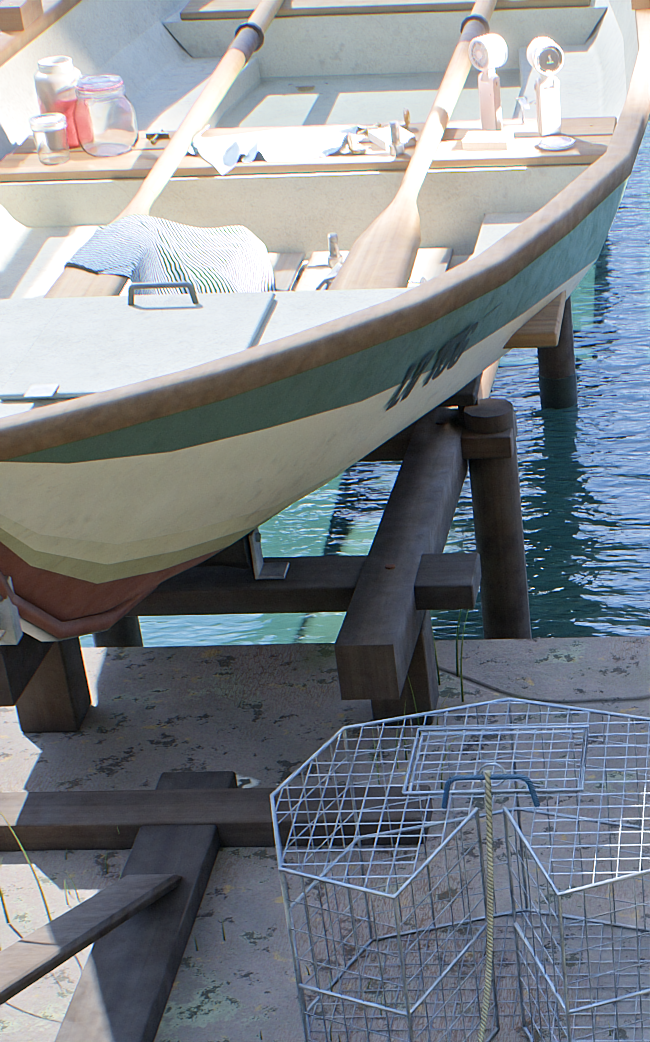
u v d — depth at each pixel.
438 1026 3.130
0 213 4.572
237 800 3.547
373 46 5.657
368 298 3.489
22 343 3.389
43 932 2.905
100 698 3.937
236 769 3.721
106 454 2.675
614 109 4.987
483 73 4.607
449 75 4.881
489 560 4.428
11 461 2.556
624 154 3.857
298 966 3.103
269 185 4.558
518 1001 3.164
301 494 3.339
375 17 5.619
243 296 3.482
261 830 3.504
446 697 3.776
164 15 5.672
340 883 2.788
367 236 4.071
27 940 2.853
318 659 4.023
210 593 3.676
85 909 3.065
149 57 5.525
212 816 3.511
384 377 3.147
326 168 4.545
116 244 4.071
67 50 5.159
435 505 3.944
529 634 4.545
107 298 3.499
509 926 3.315
